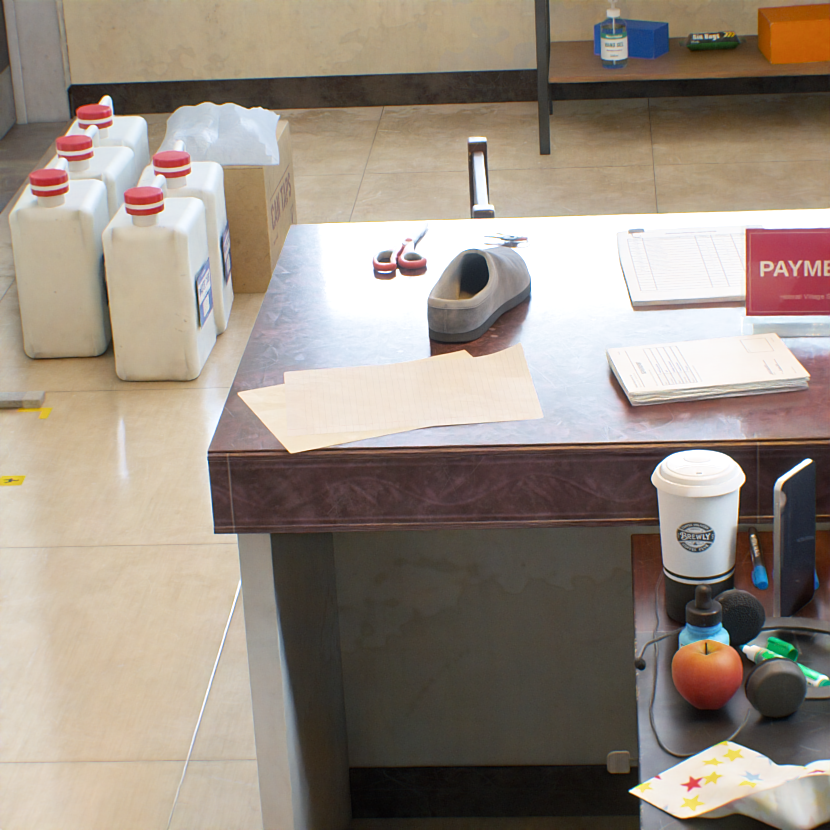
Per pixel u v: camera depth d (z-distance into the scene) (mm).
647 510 2800
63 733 3964
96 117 5916
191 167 5682
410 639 3568
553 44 7204
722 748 2330
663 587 2673
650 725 2395
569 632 3548
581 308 3193
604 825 3626
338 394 2950
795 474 2537
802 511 2566
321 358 3069
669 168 6729
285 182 6114
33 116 7503
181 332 5342
